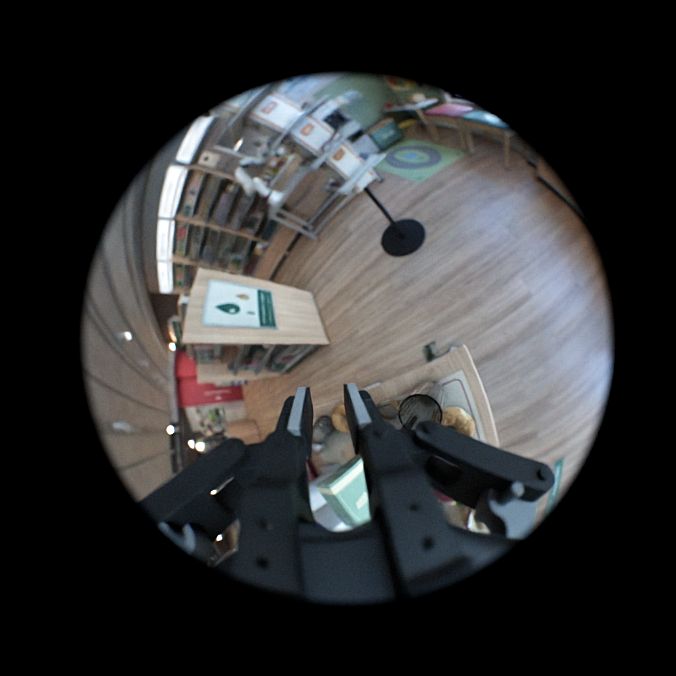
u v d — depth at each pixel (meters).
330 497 0.171
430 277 0.920
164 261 1.065
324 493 0.180
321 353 1.643
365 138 0.828
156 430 1.072
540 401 0.379
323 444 0.421
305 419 0.059
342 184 0.509
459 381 0.221
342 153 0.345
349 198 1.284
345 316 1.428
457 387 0.222
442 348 0.876
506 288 0.575
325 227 1.702
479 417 0.186
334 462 0.420
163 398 2.012
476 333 0.728
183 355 3.315
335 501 0.163
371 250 1.242
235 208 1.359
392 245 1.090
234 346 1.097
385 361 1.151
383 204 1.133
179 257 1.296
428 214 0.868
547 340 0.384
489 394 0.643
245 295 1.071
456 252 0.777
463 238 0.726
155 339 1.828
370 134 0.767
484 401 0.185
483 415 0.182
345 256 1.448
